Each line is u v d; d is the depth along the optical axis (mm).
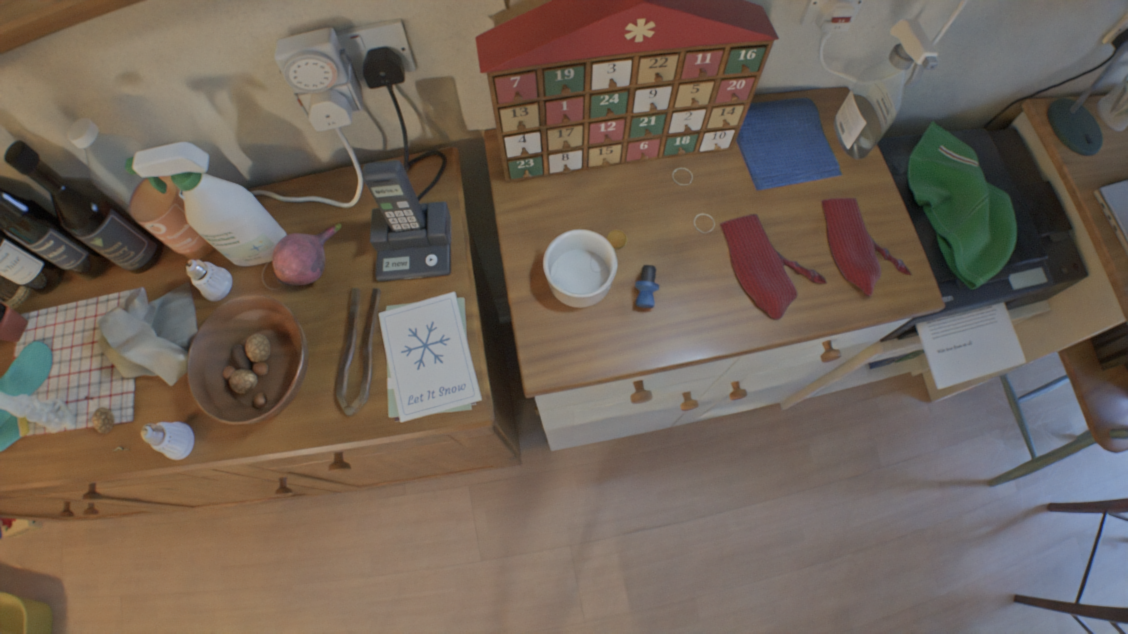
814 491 1452
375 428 715
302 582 1347
